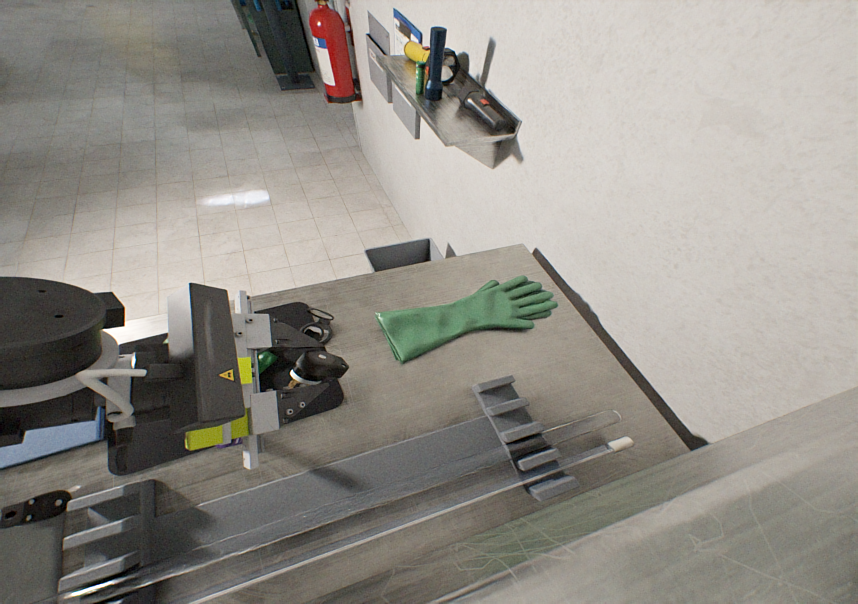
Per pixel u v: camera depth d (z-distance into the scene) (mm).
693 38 306
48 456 412
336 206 1851
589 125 448
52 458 411
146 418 216
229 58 2782
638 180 412
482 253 646
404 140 1229
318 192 1908
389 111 1266
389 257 1209
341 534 386
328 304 560
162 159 1989
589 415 481
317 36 1292
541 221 631
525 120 564
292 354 503
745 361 374
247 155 2060
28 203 1723
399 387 488
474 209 889
